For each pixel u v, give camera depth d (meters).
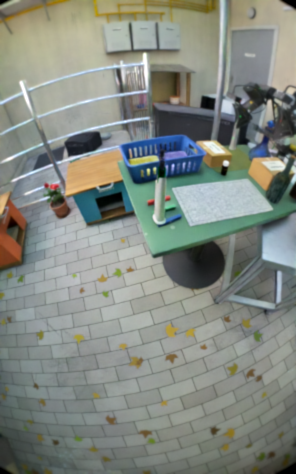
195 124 1.530
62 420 0.586
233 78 1.968
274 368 0.695
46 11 0.643
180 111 1.480
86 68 1.673
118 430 0.569
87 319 1.019
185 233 0.484
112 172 1.187
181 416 0.615
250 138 2.429
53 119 2.192
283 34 0.681
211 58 1.792
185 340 0.908
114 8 0.906
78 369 0.821
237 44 1.400
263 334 0.850
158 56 1.726
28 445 0.397
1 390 0.647
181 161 0.577
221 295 0.905
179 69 1.714
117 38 1.285
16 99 1.657
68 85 1.817
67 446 0.456
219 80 0.557
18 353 0.851
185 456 0.418
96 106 2.256
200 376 0.763
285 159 0.889
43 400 0.660
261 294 1.010
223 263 1.170
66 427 0.555
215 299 1.018
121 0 0.801
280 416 0.462
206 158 0.660
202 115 1.413
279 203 0.531
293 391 0.549
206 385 0.722
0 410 0.536
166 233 0.488
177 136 0.676
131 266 1.225
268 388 0.621
